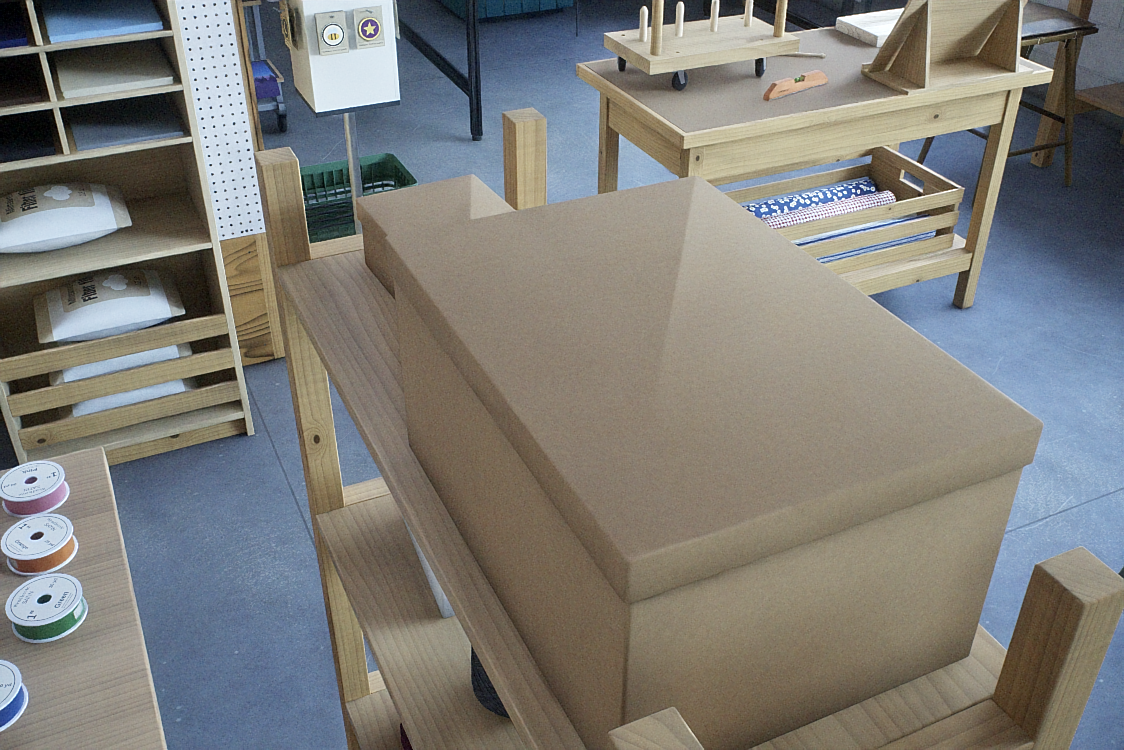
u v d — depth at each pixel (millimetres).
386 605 1303
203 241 2663
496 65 5548
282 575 2534
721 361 713
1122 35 4722
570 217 888
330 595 1517
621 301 777
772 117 2801
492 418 721
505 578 782
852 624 682
